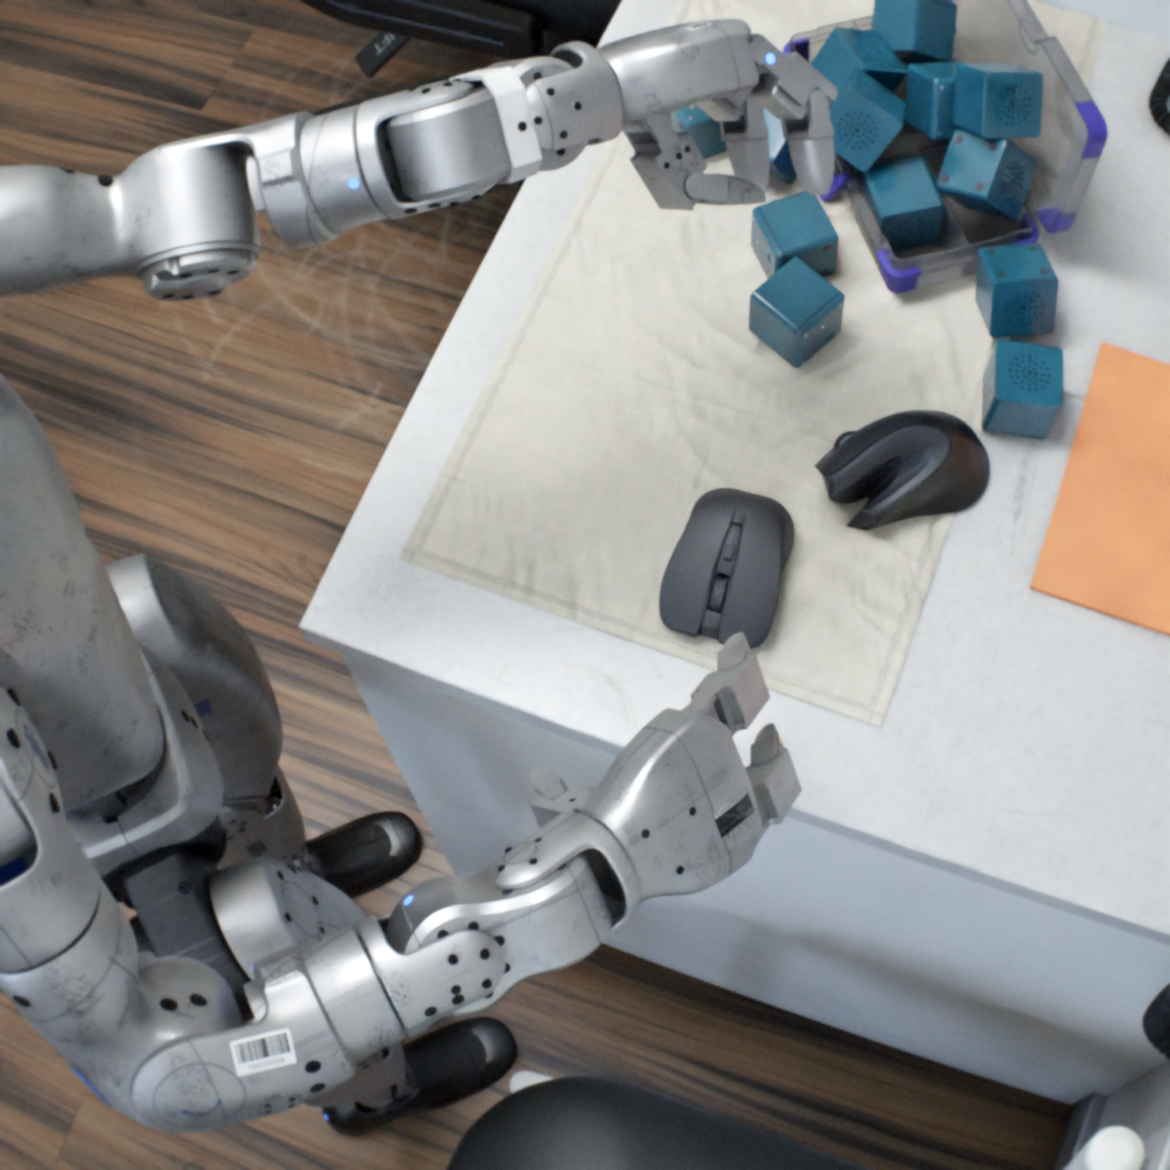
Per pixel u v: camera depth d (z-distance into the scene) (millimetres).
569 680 1028
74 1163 1584
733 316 1136
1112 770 990
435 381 1123
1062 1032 1320
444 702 1129
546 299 1147
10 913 626
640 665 1031
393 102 797
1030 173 1116
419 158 792
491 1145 1157
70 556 722
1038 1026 1330
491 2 1544
